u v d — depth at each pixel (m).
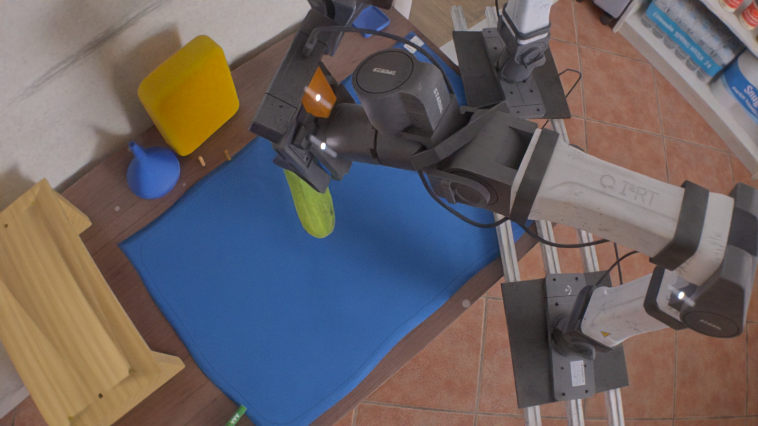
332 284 0.786
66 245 0.631
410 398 1.452
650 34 1.908
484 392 1.471
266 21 0.897
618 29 1.996
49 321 0.594
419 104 0.394
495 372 1.494
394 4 1.133
